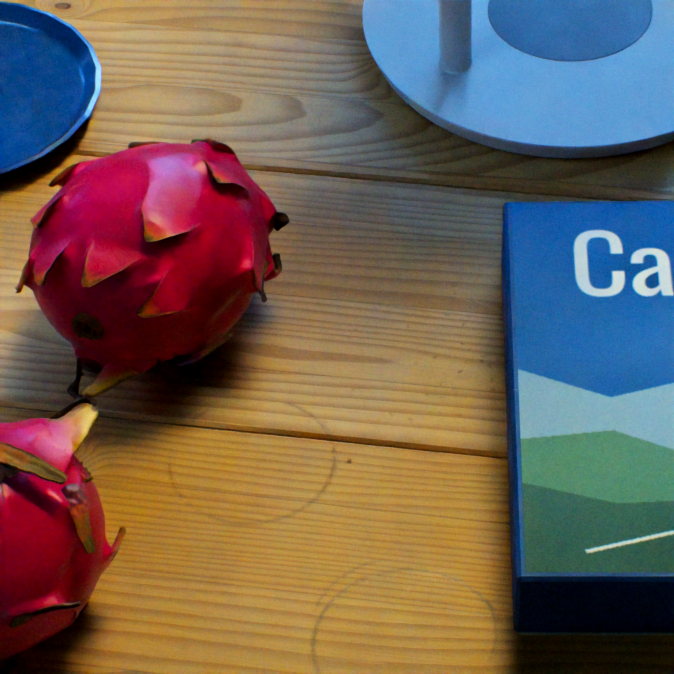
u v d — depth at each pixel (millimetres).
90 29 925
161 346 749
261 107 886
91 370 762
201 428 772
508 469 741
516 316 738
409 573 724
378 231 834
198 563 731
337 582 723
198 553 734
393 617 712
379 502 745
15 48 910
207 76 901
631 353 724
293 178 857
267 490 751
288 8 929
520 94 861
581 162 855
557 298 743
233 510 746
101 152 873
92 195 735
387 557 729
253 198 764
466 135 858
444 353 790
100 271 720
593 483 687
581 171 852
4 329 808
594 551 669
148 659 706
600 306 739
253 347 796
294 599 719
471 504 743
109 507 749
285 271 822
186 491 752
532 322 736
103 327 739
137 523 744
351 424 769
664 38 879
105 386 755
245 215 751
